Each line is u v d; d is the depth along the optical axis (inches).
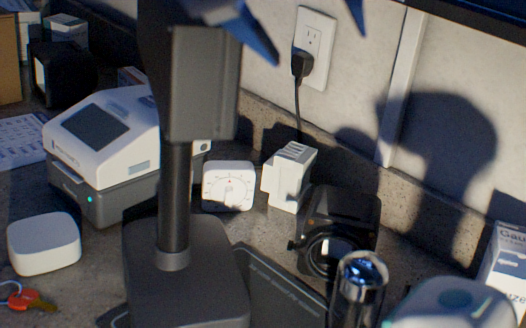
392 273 27.83
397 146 30.25
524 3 21.23
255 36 12.84
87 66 36.47
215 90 15.80
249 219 29.58
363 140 31.59
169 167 20.77
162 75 16.05
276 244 28.15
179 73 15.10
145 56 20.09
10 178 28.87
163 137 20.27
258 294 24.71
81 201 26.42
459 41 26.39
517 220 27.05
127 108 27.59
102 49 44.43
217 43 15.18
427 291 16.33
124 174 26.01
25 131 33.01
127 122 26.68
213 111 16.08
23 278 23.10
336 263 26.24
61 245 23.53
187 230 22.64
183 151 20.64
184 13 15.51
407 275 27.91
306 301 24.88
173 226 21.97
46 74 34.83
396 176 29.86
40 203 27.55
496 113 26.23
